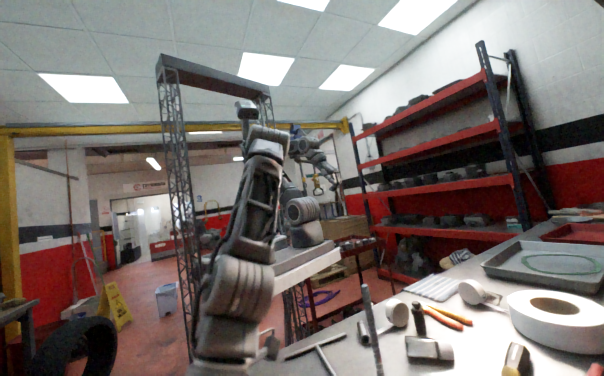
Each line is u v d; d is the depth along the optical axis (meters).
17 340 1.937
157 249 7.610
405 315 0.590
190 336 0.231
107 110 2.825
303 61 2.530
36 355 1.449
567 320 0.427
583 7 1.480
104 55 1.934
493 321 0.540
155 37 1.844
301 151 0.912
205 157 7.891
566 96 1.608
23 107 2.441
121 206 8.832
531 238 1.060
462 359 0.446
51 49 1.770
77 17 1.546
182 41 1.940
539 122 1.758
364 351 0.519
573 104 1.582
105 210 7.406
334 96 3.589
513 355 0.399
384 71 3.057
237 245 0.283
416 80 2.674
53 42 1.710
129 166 7.329
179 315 2.903
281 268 0.750
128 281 5.268
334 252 0.924
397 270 2.793
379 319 0.634
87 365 1.822
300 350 0.548
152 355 2.107
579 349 0.406
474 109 2.161
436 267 2.670
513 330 0.498
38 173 2.767
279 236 1.192
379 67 2.932
